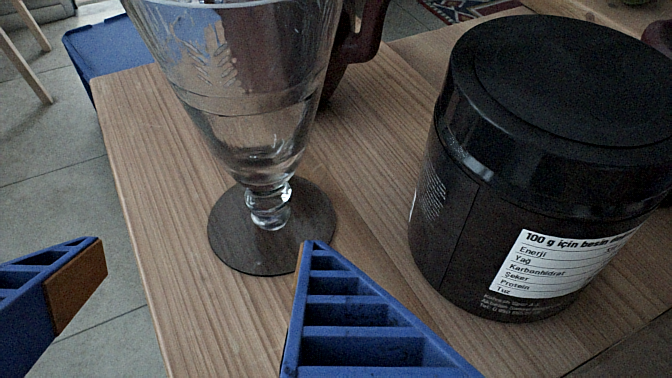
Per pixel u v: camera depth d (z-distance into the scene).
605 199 0.149
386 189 0.283
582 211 0.155
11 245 1.218
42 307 0.099
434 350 0.080
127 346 1.044
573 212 0.156
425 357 0.083
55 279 0.103
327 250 0.117
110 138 0.307
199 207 0.269
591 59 0.178
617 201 0.150
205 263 0.244
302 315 0.088
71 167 1.417
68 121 1.562
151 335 1.063
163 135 0.311
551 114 0.154
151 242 0.252
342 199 0.277
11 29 1.952
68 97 1.651
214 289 0.234
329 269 0.116
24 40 1.903
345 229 0.262
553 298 0.202
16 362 0.091
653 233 0.309
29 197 1.331
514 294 0.200
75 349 1.035
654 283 0.282
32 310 0.096
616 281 0.243
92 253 0.118
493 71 0.170
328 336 0.082
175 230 0.258
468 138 0.164
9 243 1.222
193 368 0.207
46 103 1.612
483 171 0.166
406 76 0.365
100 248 0.122
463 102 0.161
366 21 0.254
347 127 0.321
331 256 0.115
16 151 1.458
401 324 0.089
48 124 1.550
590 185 0.145
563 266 0.179
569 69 0.172
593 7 0.456
